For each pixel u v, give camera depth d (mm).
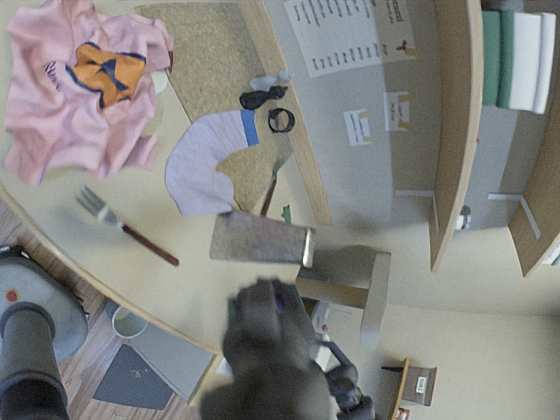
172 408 980
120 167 217
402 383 747
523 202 411
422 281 927
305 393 50
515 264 583
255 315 85
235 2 392
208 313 402
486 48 184
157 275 306
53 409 144
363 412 180
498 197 471
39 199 156
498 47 171
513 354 634
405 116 473
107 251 236
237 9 398
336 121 572
